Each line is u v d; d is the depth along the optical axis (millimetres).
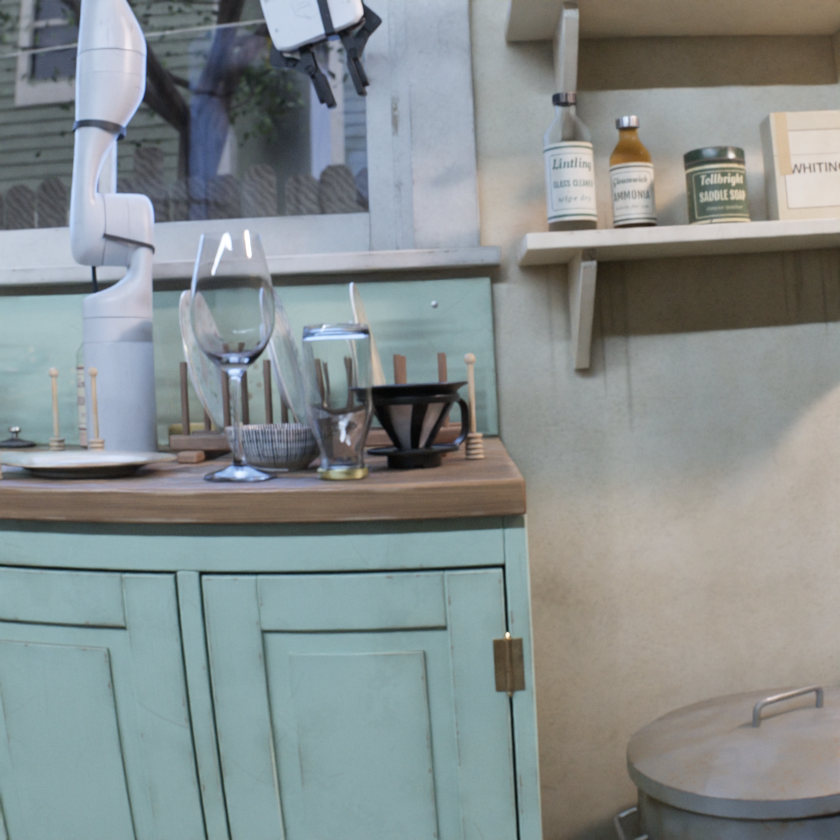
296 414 1187
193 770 847
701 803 1020
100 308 1246
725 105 1569
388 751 859
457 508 873
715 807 1008
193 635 867
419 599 879
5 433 1452
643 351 1514
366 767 856
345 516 869
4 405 1458
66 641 867
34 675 856
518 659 871
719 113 1567
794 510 1486
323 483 895
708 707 1282
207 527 881
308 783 852
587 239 1330
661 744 1169
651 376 1509
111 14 1284
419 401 1004
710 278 1531
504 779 856
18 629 867
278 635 876
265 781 849
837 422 1506
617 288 1526
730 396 1508
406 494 874
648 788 1090
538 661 1446
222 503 868
